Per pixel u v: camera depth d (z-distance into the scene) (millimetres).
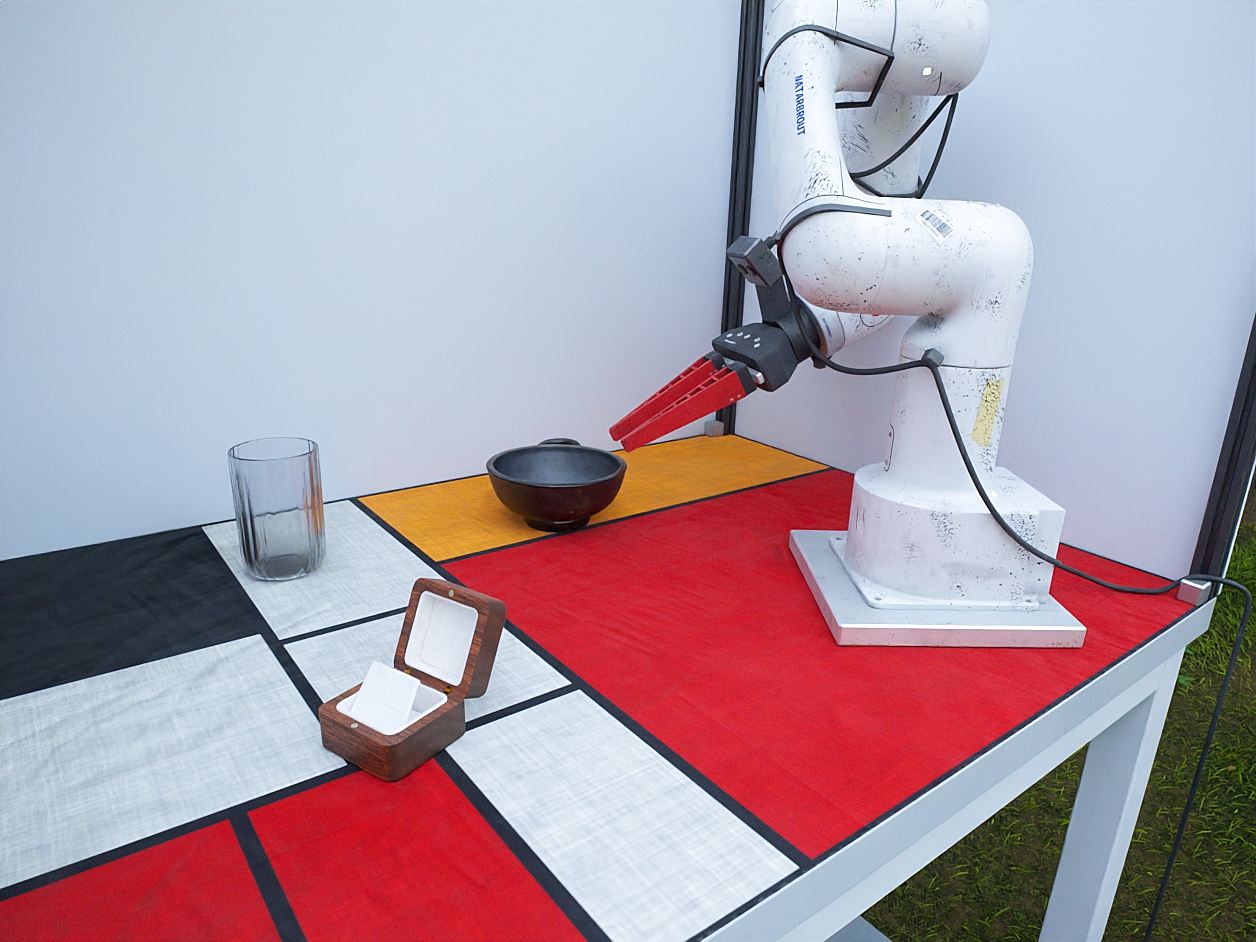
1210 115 637
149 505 722
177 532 735
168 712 483
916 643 589
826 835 410
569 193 894
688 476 942
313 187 735
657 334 1021
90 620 581
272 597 626
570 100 865
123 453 699
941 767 463
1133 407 720
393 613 610
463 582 663
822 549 710
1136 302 703
